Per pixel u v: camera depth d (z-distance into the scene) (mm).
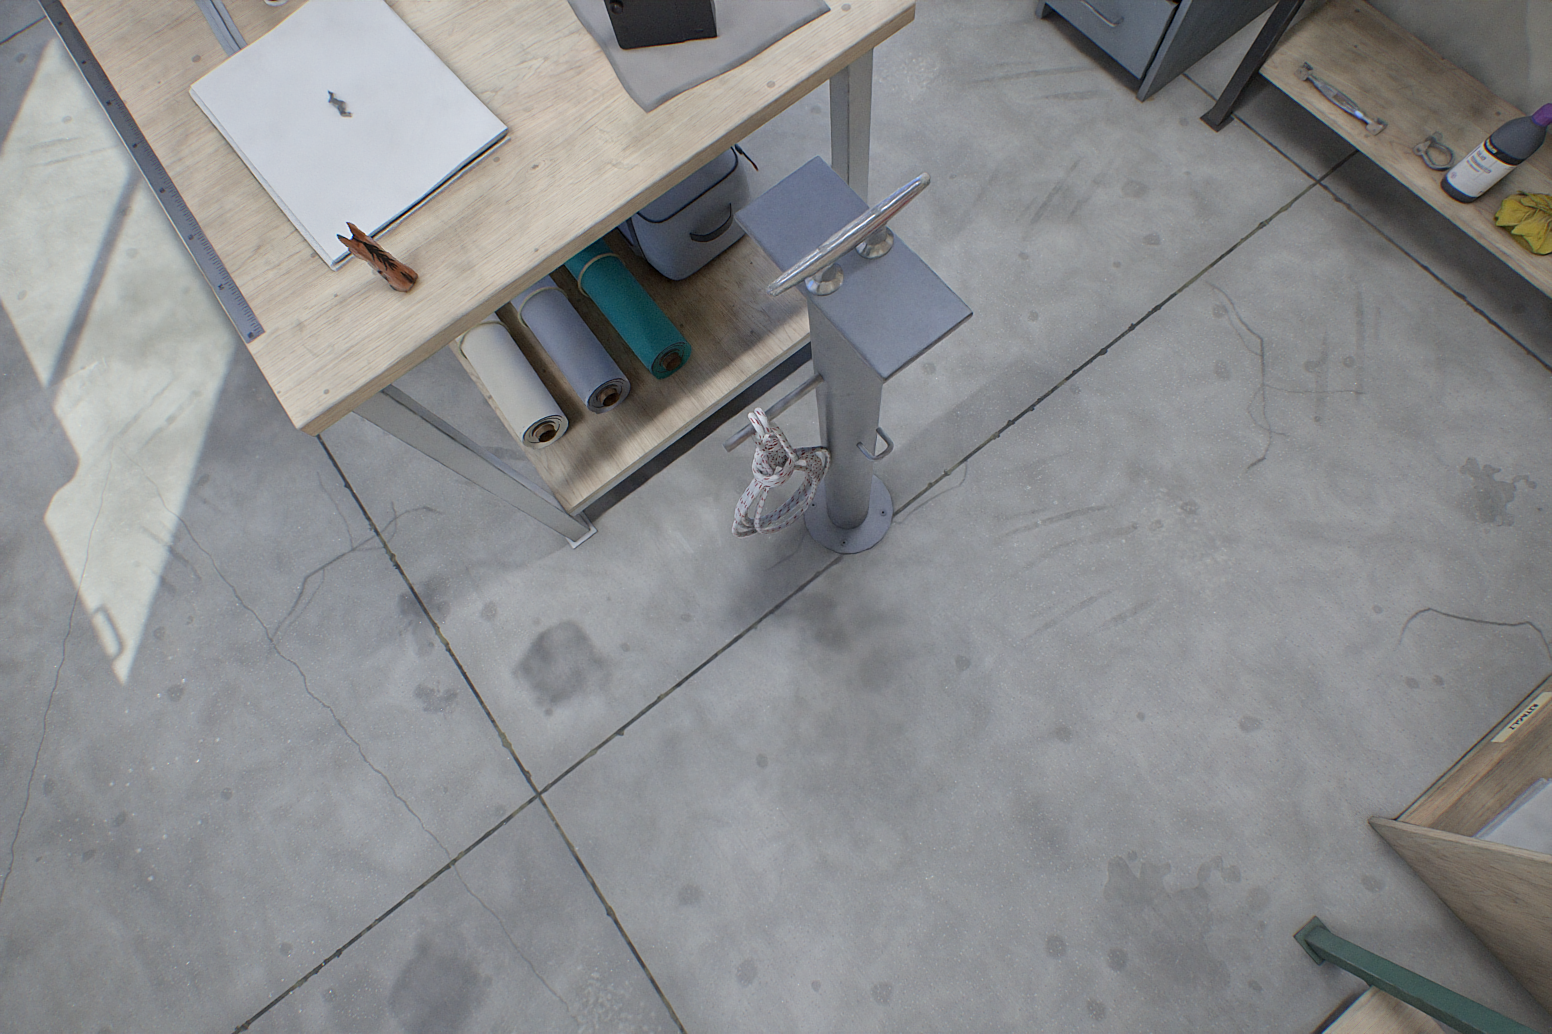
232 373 1948
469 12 1027
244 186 974
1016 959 1452
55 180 2172
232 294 928
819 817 1548
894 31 994
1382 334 1740
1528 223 1573
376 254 854
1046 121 1969
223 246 950
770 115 968
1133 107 1960
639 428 1636
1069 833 1505
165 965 1566
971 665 1608
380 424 1012
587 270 1634
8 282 2084
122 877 1622
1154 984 1423
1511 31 1675
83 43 1065
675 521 1746
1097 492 1689
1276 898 1446
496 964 1519
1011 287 1845
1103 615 1615
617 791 1592
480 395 1875
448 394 1883
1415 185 1656
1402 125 1697
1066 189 1909
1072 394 1757
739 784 1578
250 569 1795
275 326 911
